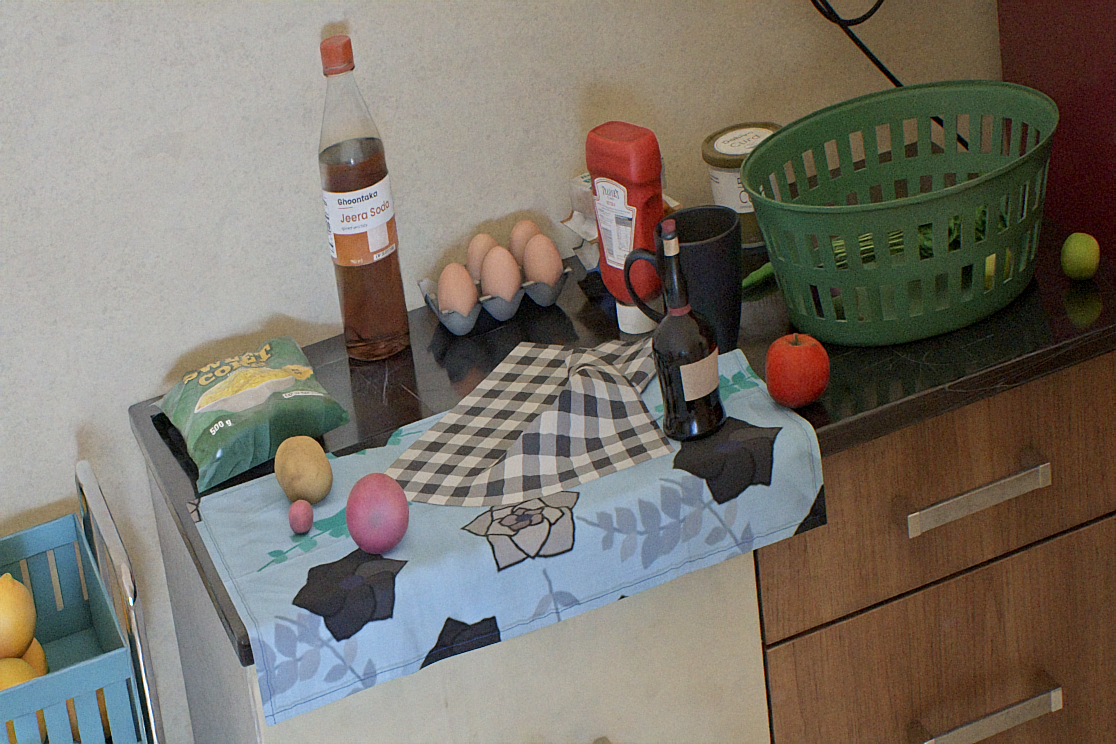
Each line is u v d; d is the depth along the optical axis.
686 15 2.809
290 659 2.292
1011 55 2.821
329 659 2.301
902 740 2.531
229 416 2.565
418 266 2.809
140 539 2.813
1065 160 2.748
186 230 2.731
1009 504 2.489
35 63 2.641
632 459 2.403
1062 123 2.737
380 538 2.335
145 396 2.770
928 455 2.450
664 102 2.830
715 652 2.448
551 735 2.426
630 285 2.560
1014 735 2.566
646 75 2.816
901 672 2.509
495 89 2.776
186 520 2.503
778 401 2.413
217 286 2.757
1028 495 2.492
